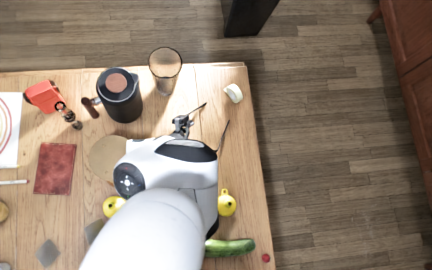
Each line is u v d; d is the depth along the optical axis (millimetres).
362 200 1804
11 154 909
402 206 1825
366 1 2108
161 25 1887
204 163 562
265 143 1807
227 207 907
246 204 962
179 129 777
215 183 590
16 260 856
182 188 553
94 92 979
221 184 965
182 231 316
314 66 1954
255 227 950
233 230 940
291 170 1791
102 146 775
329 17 2045
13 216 876
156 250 276
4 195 885
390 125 1929
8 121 928
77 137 943
